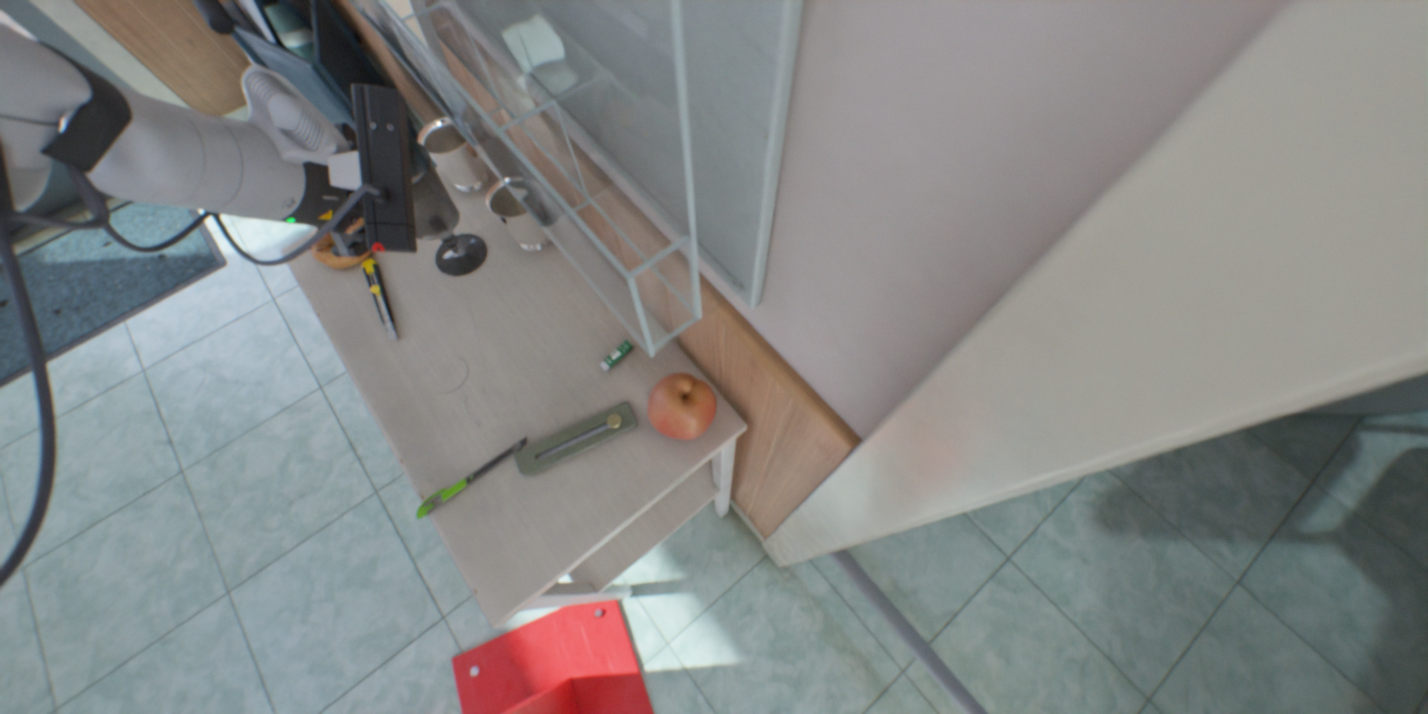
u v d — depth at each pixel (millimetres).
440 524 580
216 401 1498
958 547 1316
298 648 1234
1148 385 163
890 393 330
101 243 1732
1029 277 175
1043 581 1281
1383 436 1426
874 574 1291
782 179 282
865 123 211
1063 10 134
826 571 1294
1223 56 115
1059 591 1271
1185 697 1177
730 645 1228
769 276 368
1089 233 149
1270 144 107
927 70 175
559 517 582
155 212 1785
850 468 431
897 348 292
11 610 1273
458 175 743
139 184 324
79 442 1450
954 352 231
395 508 1368
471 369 659
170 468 1417
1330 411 1393
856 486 446
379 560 1314
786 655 1219
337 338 679
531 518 582
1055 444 213
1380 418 1447
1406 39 86
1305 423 1443
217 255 1711
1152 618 1245
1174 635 1229
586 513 584
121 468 1419
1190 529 1329
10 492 1394
